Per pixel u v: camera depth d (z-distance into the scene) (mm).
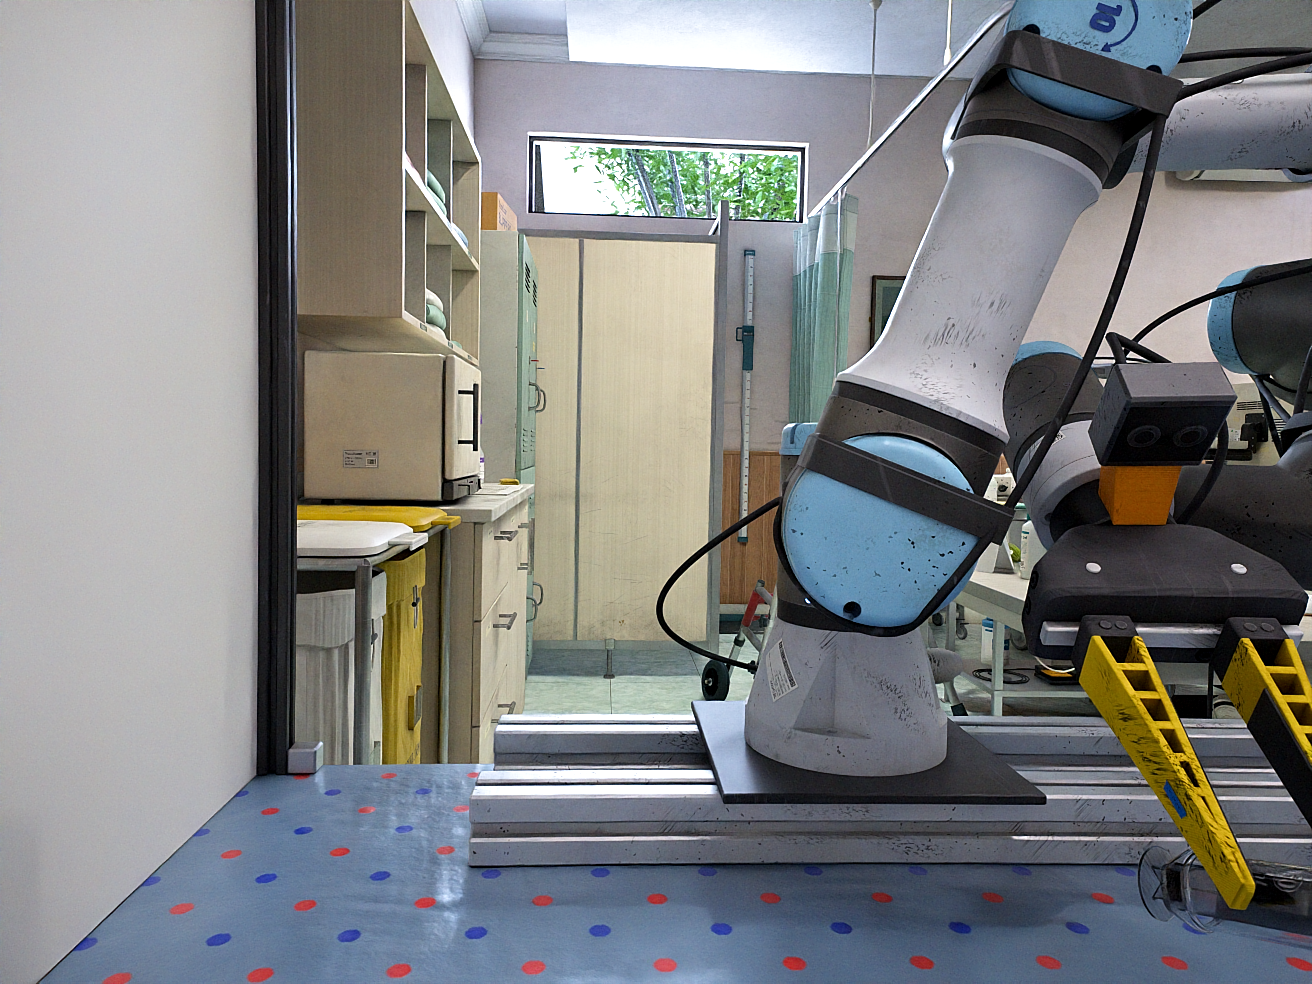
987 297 428
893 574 416
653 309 3915
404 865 509
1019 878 511
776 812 516
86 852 433
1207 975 424
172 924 447
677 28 4265
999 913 472
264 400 629
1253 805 533
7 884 377
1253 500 469
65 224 406
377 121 1902
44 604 395
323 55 1890
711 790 520
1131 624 375
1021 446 490
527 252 3310
